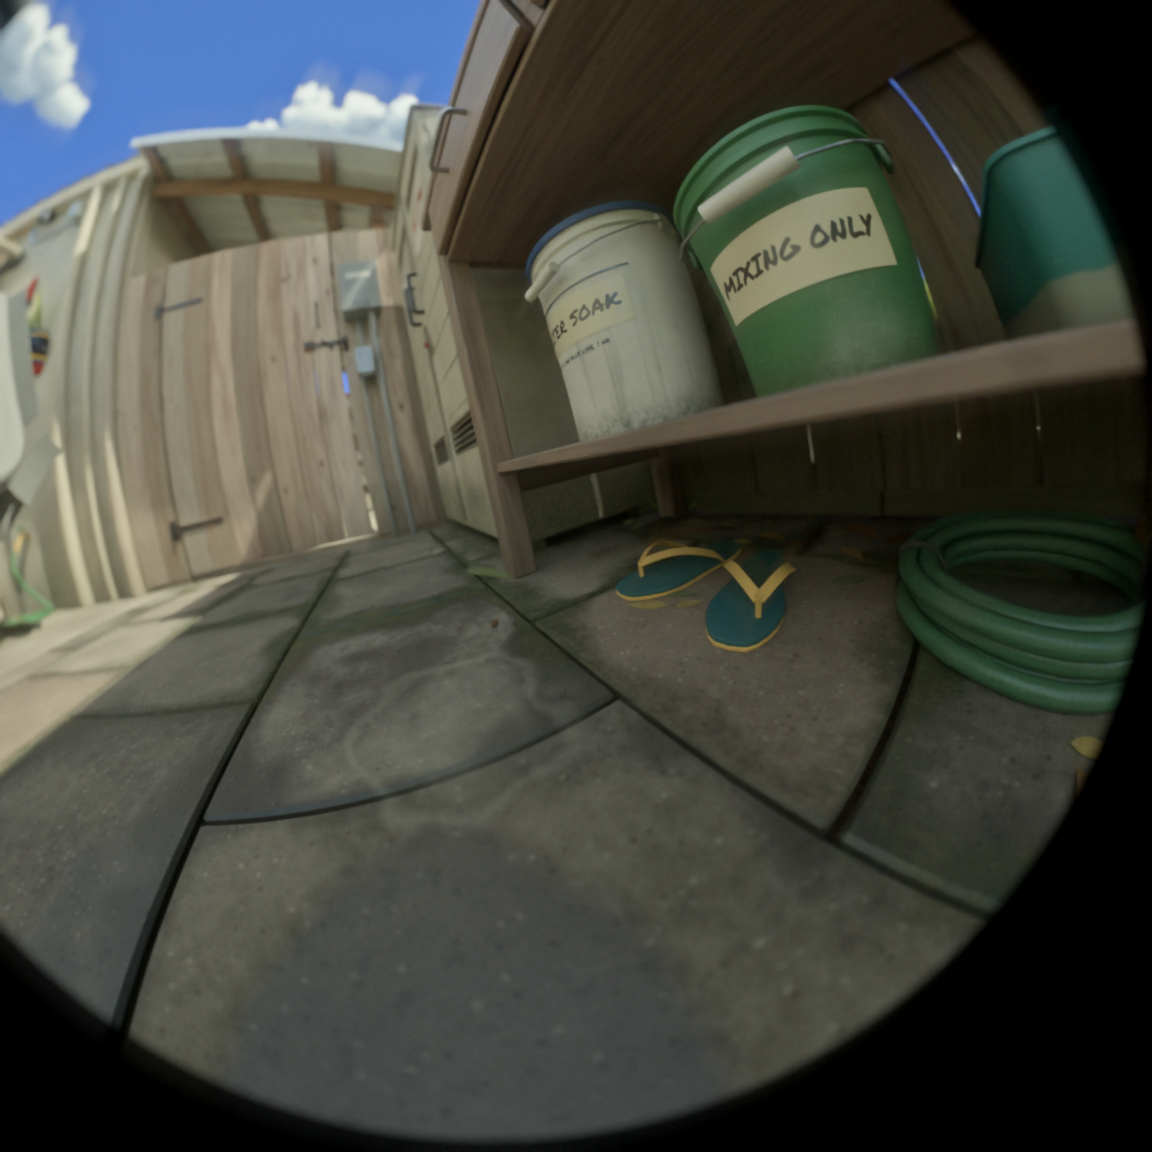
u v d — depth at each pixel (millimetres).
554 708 255
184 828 114
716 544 494
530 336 789
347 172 1426
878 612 191
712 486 715
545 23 149
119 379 1065
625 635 343
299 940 60
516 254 616
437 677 342
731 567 330
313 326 1417
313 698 319
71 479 956
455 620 494
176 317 1164
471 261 614
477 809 163
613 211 372
